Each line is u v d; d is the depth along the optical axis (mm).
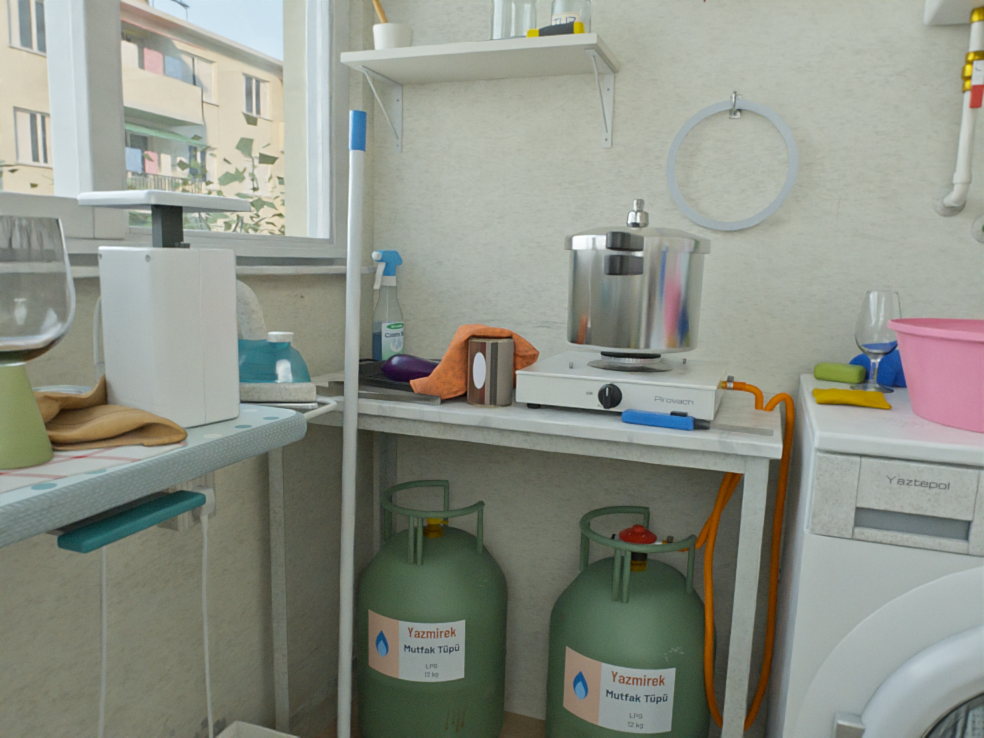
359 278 1179
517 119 1512
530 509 1626
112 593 1052
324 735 1610
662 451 1071
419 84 1574
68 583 981
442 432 1189
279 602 1350
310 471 1502
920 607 843
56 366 939
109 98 977
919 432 865
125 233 1063
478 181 1560
